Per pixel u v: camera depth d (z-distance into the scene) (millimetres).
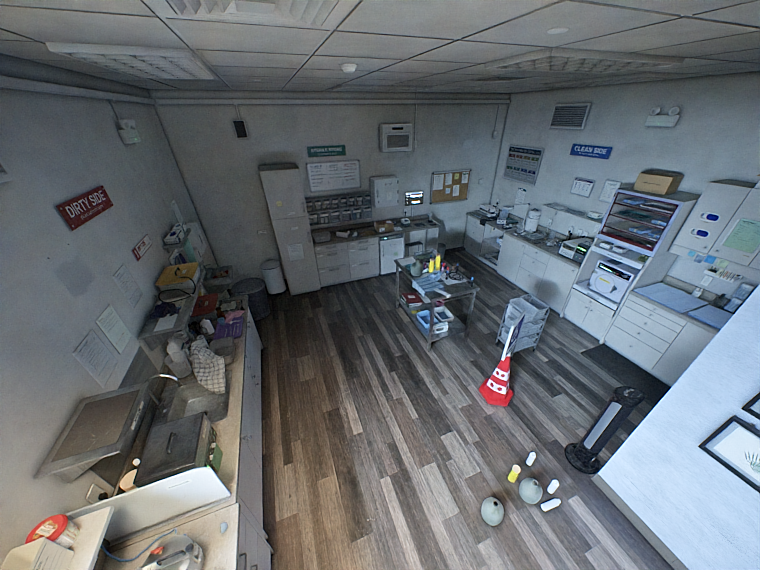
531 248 4717
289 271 4774
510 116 5278
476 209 6237
